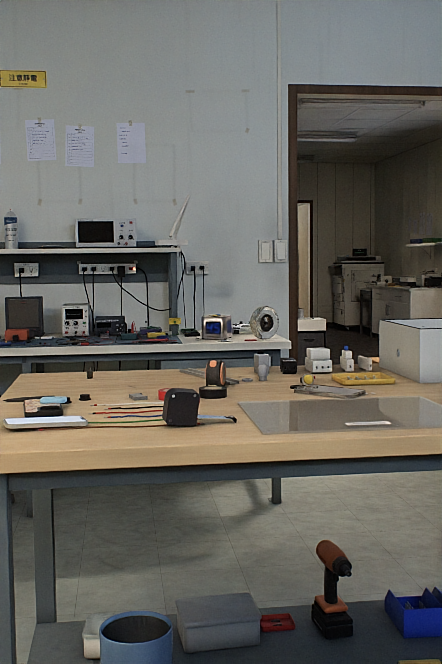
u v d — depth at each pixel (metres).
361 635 2.028
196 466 1.347
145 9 4.162
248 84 4.265
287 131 4.315
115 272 4.212
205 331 3.765
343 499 3.819
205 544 3.238
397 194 12.066
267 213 4.339
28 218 4.173
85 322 3.931
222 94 4.252
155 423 1.472
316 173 12.972
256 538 3.301
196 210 4.286
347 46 4.318
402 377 1.999
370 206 13.138
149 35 4.175
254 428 1.420
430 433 1.365
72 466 1.279
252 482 4.124
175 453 1.300
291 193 4.340
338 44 4.311
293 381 1.953
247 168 4.303
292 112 4.302
